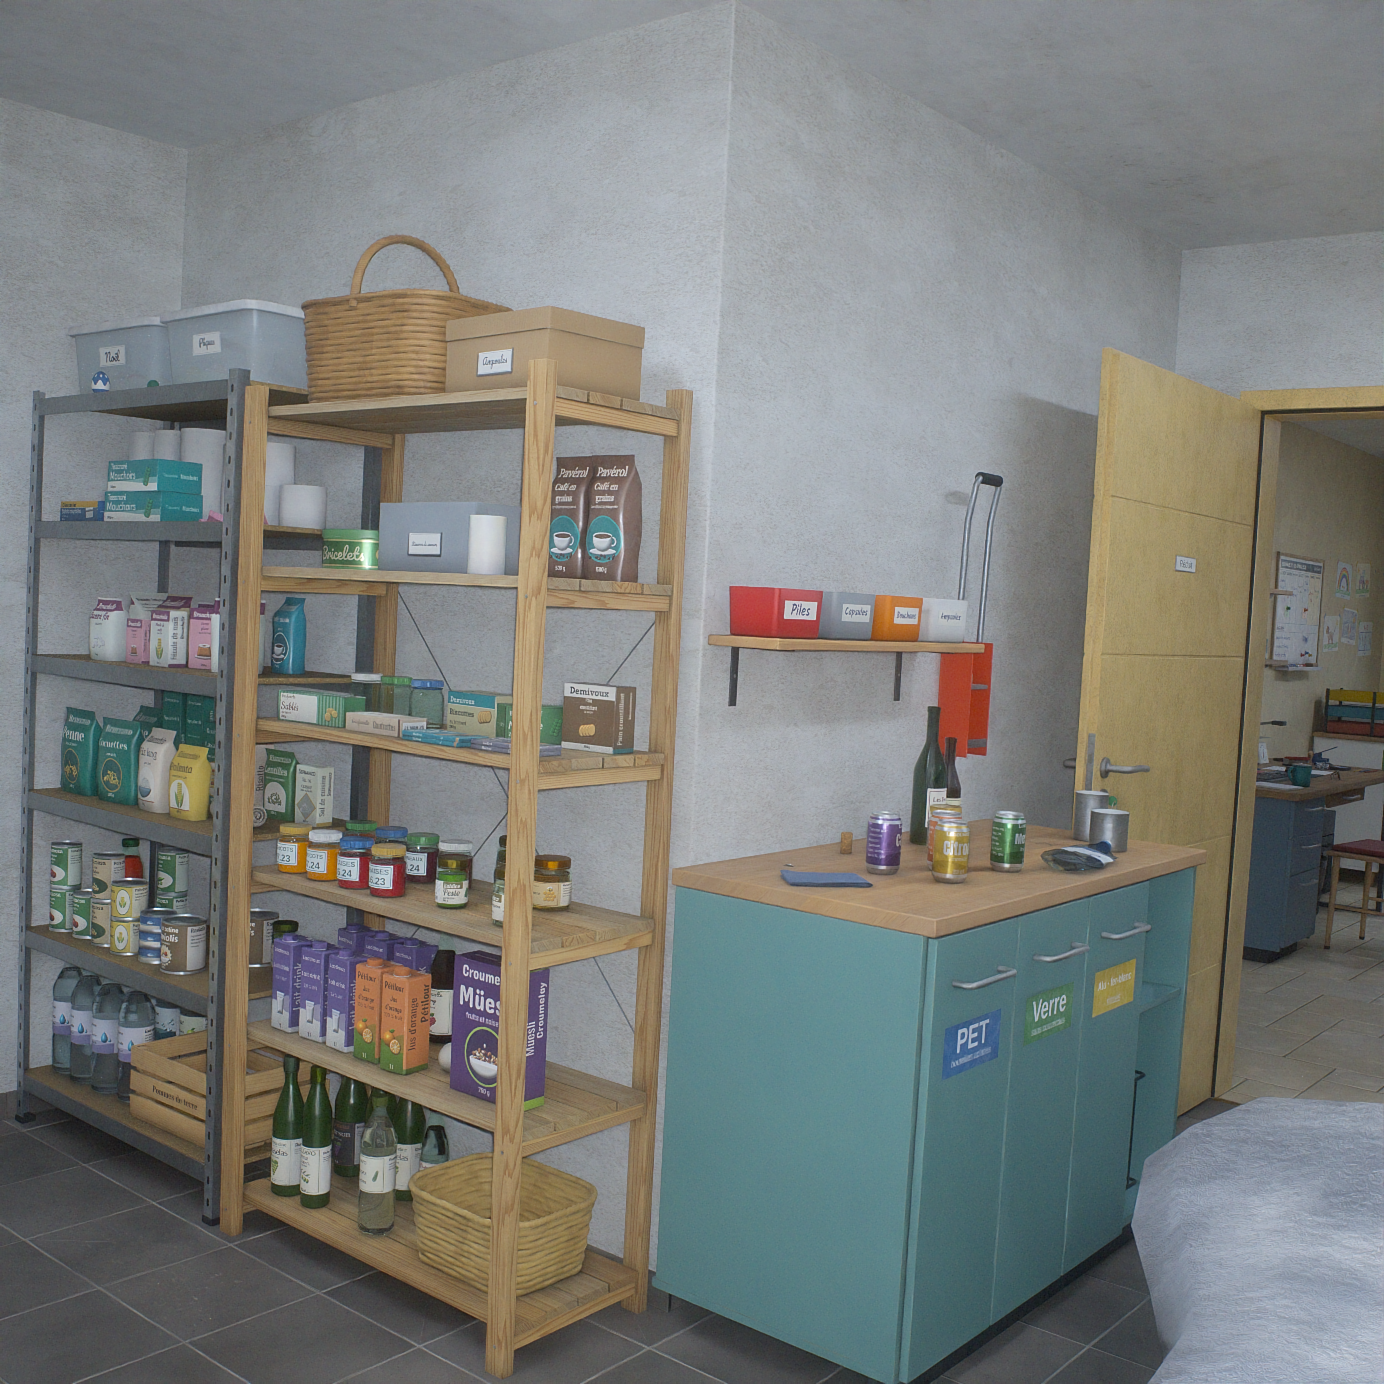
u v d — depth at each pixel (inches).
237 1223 126.67
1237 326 174.86
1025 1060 110.36
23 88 139.18
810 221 121.05
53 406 143.33
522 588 103.06
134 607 151.02
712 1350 111.49
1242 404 167.42
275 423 124.15
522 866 103.41
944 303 137.82
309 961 123.83
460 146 130.84
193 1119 133.22
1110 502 142.73
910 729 138.83
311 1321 112.45
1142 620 150.37
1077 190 156.63
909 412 134.59
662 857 114.72
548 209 124.15
